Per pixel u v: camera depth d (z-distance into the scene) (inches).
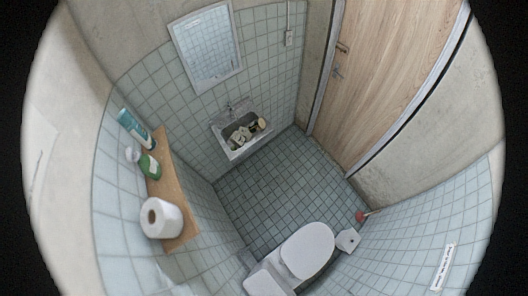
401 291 10.18
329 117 57.46
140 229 11.08
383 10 16.89
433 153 19.16
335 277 34.97
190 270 14.65
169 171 17.89
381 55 24.88
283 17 31.51
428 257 9.79
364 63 30.96
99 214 6.29
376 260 25.35
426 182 23.00
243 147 38.87
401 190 33.68
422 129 20.94
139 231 10.73
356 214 53.75
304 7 31.86
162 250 12.49
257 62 38.40
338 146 61.34
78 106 6.68
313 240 37.60
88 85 8.81
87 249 3.31
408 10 11.51
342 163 64.28
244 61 35.53
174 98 29.35
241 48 32.08
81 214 4.26
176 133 36.14
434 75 12.91
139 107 23.81
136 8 11.38
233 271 26.29
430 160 20.52
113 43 12.06
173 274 11.22
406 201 31.57
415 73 18.50
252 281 23.64
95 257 3.68
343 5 24.23
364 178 50.61
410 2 9.82
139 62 18.28
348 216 54.69
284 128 79.01
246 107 45.77
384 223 36.26
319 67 44.34
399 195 35.08
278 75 47.67
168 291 8.55
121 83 17.62
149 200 12.09
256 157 72.74
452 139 12.64
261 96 49.85
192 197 34.37
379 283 17.36
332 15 28.68
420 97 18.62
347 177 63.54
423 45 13.05
